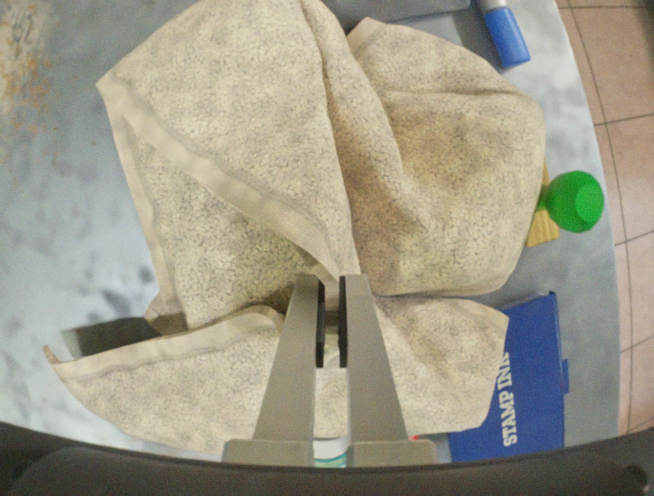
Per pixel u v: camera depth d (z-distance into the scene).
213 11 0.161
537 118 0.176
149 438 0.204
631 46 1.009
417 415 0.188
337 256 0.139
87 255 0.226
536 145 0.173
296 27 0.159
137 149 0.213
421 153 0.182
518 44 0.203
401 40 0.203
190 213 0.176
